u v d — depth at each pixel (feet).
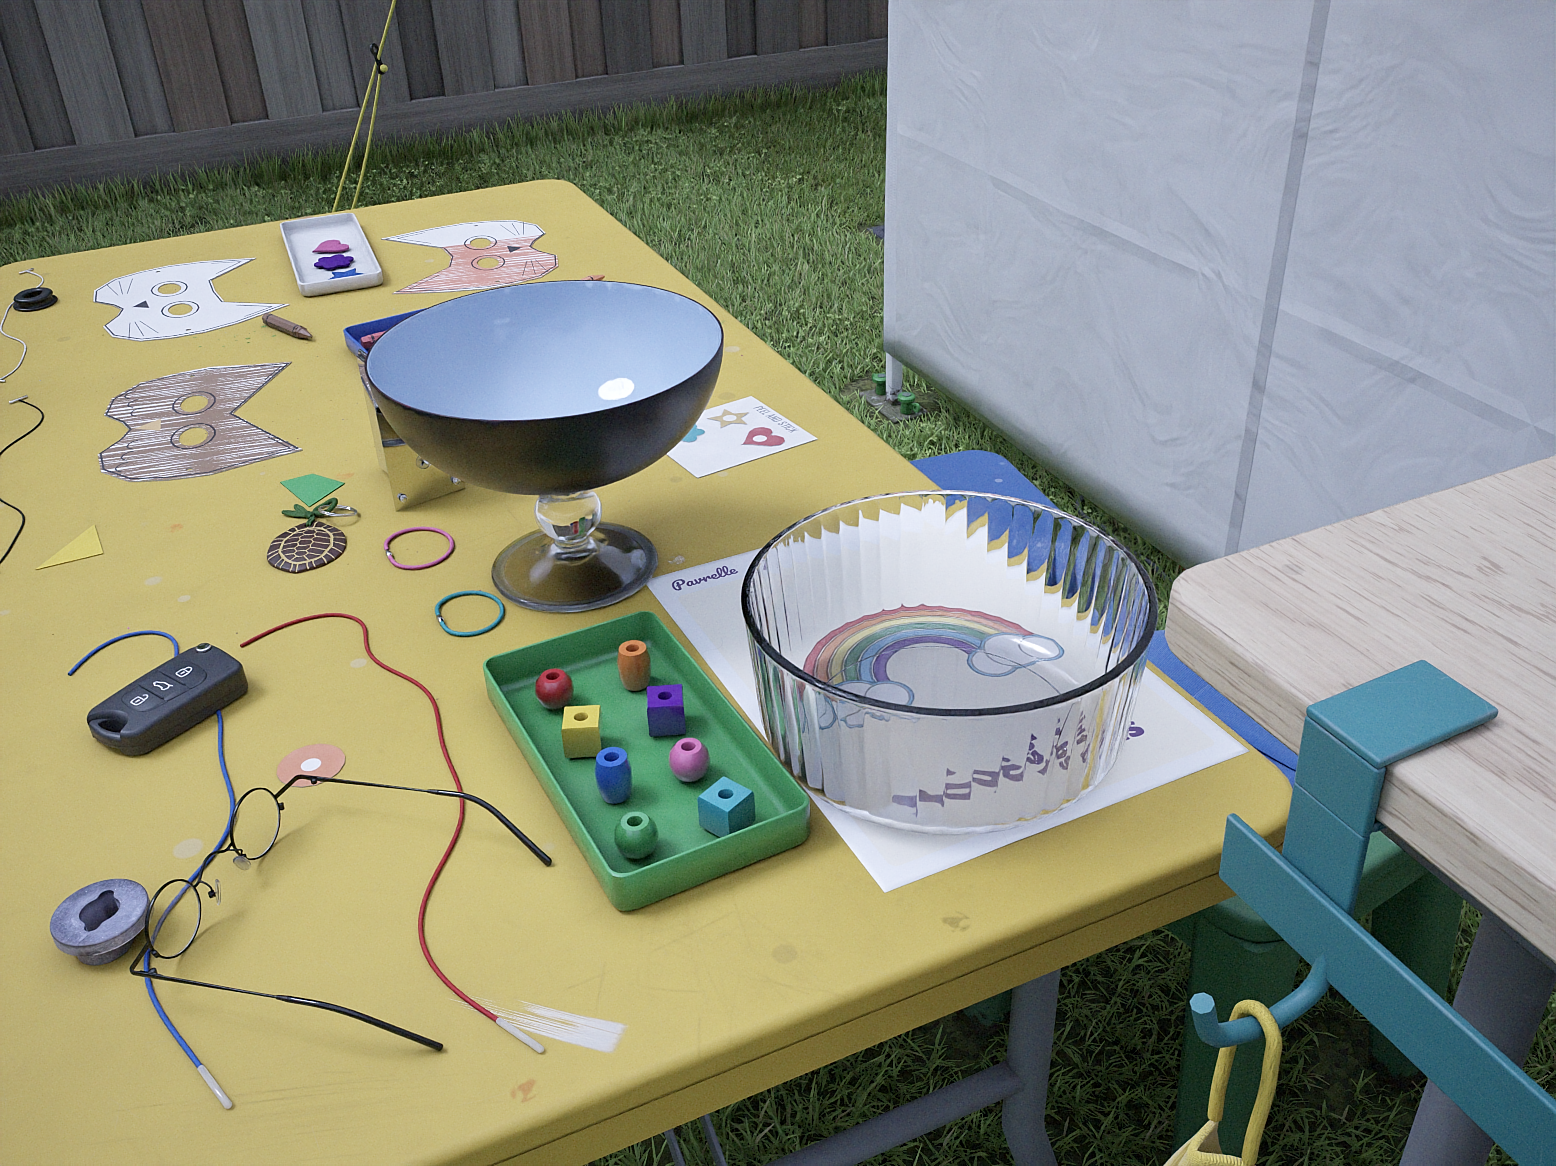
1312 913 1.173
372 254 4.381
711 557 2.866
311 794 2.276
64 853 2.175
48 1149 1.726
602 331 2.878
